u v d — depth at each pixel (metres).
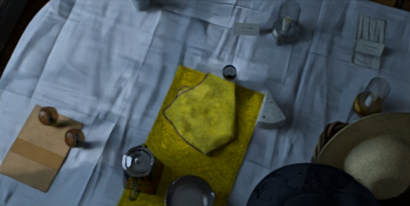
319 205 1.465
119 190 1.743
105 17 1.973
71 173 1.761
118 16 1.975
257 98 1.861
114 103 1.851
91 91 1.866
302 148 1.801
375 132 1.515
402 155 1.502
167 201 1.674
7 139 1.799
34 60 1.905
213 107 1.833
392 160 1.493
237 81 1.888
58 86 1.871
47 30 1.949
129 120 1.830
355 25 1.974
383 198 1.571
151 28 1.959
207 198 1.719
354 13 1.990
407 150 1.524
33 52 1.916
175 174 1.760
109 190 1.742
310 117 1.841
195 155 1.784
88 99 1.855
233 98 1.835
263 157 1.789
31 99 1.852
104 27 1.958
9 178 1.752
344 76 1.900
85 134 1.810
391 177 1.502
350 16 1.986
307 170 1.585
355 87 1.886
